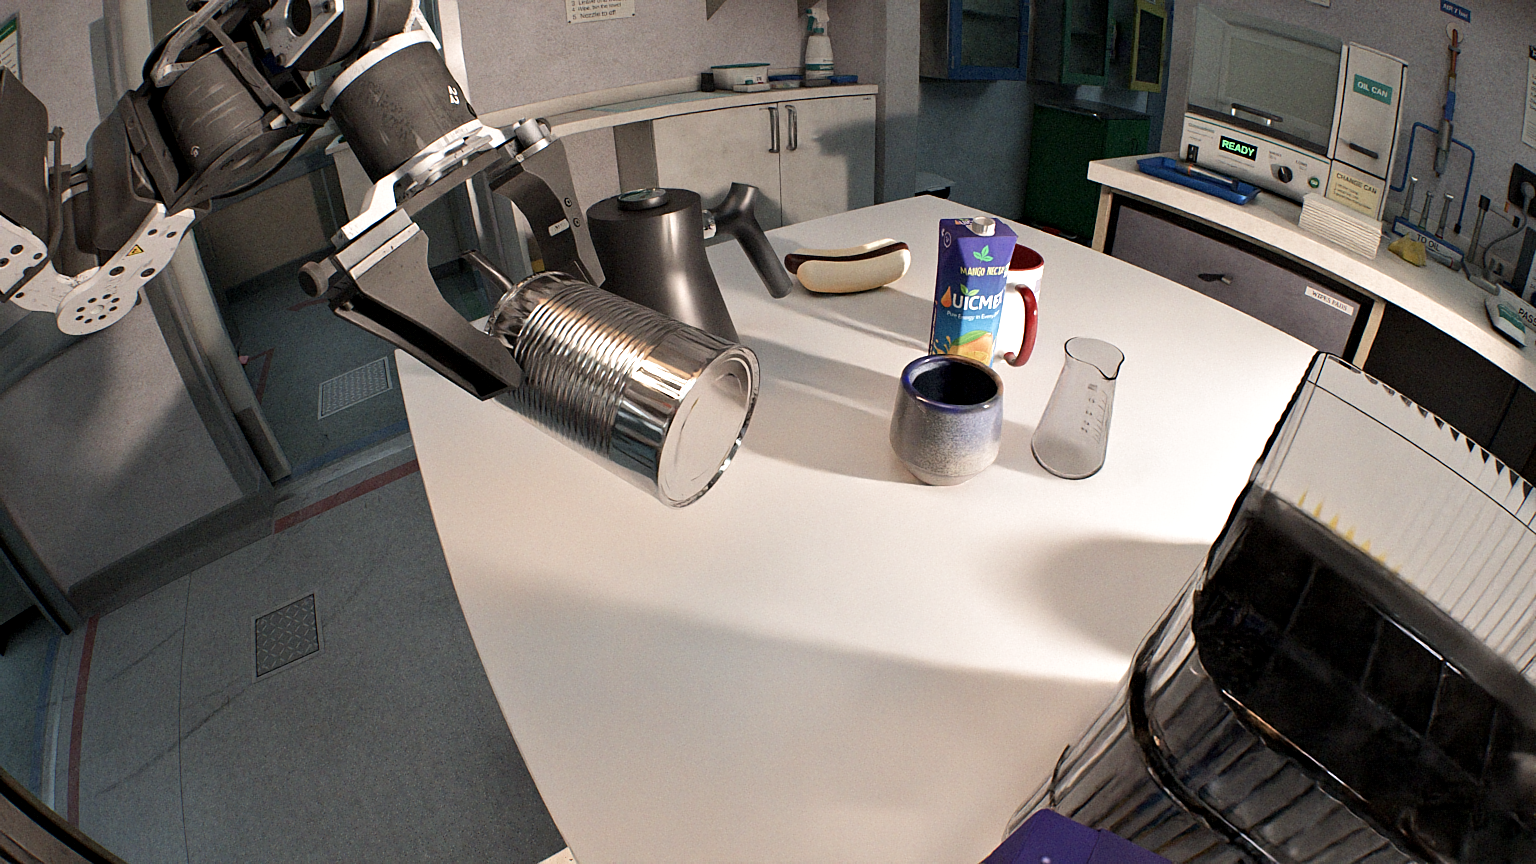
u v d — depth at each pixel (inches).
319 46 6.89
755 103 62.39
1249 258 27.60
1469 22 16.22
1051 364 21.58
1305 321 25.82
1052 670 11.41
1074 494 15.82
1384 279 19.45
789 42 72.93
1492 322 15.59
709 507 16.09
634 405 9.04
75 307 6.39
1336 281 23.64
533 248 66.72
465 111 8.63
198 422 47.69
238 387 55.32
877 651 12.24
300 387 83.81
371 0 6.83
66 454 35.31
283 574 50.60
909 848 8.64
